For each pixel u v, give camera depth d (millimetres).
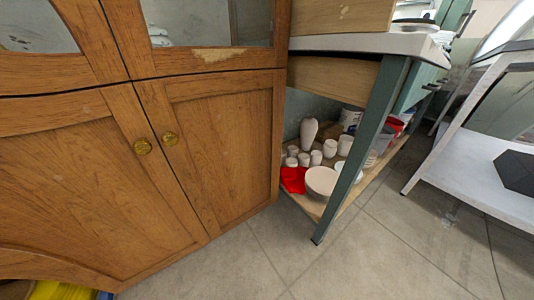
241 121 412
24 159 184
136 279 433
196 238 522
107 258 343
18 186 192
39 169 198
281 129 519
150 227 388
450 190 647
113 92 216
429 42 190
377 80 257
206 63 284
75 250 283
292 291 501
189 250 531
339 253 611
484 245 585
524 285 477
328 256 602
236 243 647
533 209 520
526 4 550
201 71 286
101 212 288
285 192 735
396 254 590
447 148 950
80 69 178
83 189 249
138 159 294
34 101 164
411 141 1476
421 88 332
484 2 1213
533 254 559
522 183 575
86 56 177
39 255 241
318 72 399
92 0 156
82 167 235
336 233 688
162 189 352
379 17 205
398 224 711
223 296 482
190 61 265
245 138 450
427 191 892
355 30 241
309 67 418
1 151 170
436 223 698
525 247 580
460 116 547
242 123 417
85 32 165
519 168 612
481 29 1268
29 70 152
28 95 168
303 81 455
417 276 510
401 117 1077
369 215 766
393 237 656
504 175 662
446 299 442
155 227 398
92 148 234
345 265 569
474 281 479
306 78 441
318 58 384
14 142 173
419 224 702
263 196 679
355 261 580
